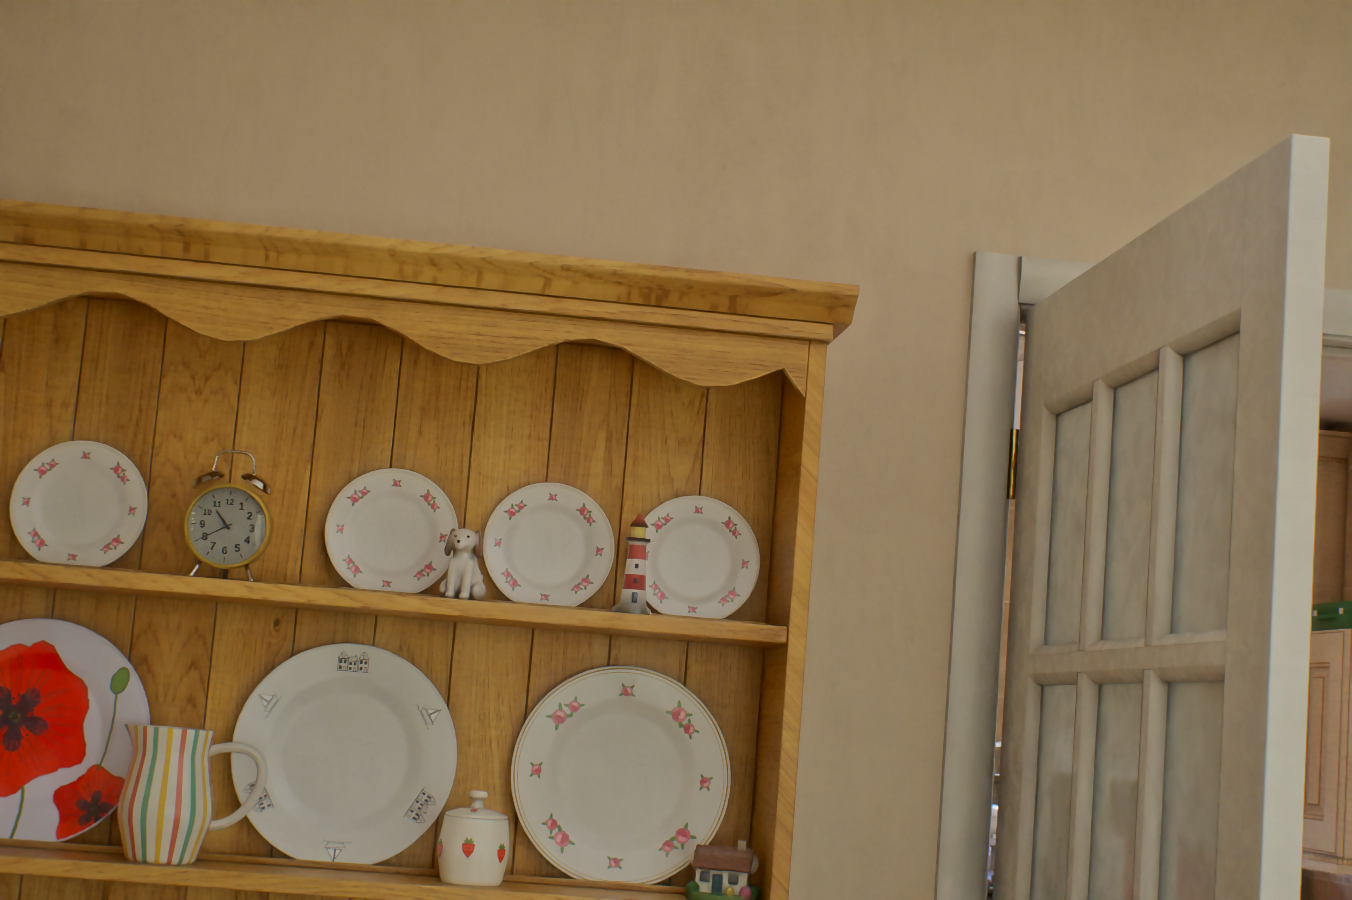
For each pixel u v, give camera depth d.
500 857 2.365
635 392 2.583
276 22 2.625
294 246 2.343
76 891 2.441
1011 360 2.666
